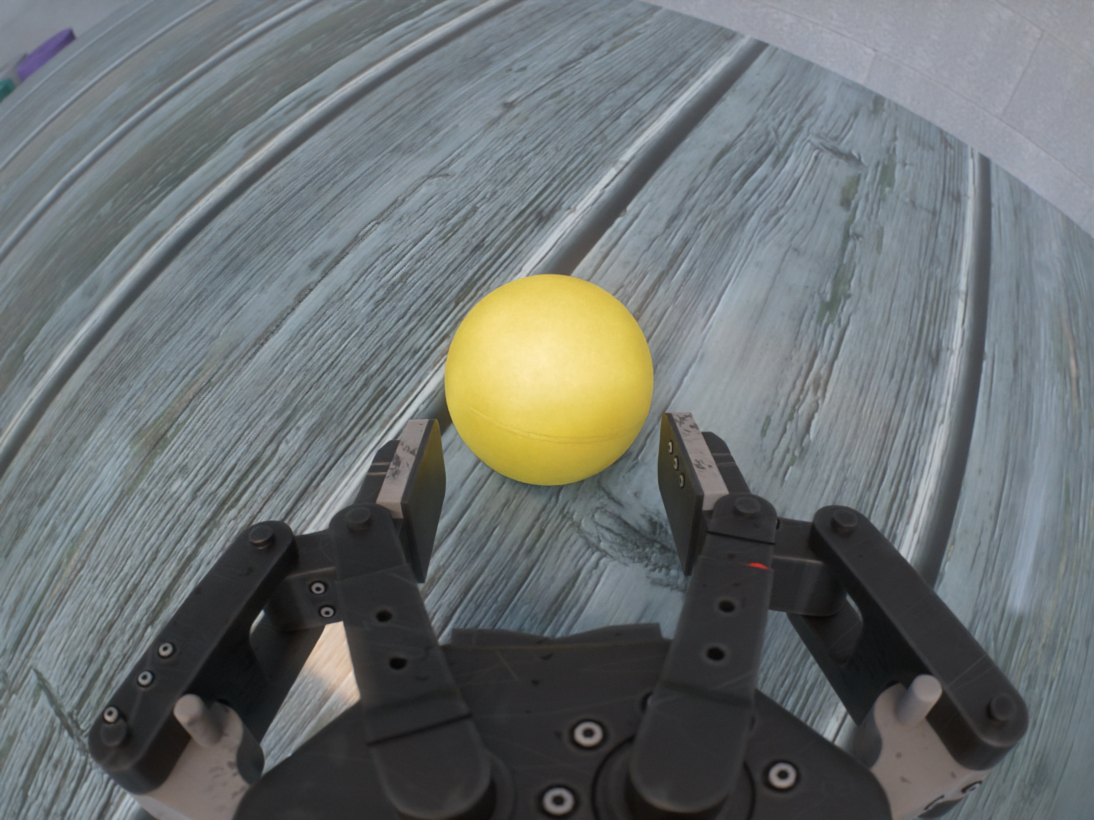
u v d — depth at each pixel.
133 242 0.262
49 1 0.732
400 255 0.249
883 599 0.078
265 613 0.099
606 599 0.182
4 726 0.140
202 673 0.069
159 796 0.054
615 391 0.155
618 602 0.182
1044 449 0.206
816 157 0.290
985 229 0.273
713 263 0.248
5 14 0.632
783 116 0.308
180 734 0.062
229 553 0.092
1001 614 0.173
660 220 0.259
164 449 0.204
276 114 0.310
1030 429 0.210
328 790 0.055
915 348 0.229
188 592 0.178
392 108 0.305
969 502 0.195
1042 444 0.207
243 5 0.423
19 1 0.646
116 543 0.185
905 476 0.201
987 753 0.051
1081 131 0.237
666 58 0.335
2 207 0.299
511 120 0.296
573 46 0.340
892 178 0.286
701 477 0.114
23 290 0.251
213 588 0.084
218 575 0.087
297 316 0.234
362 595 0.078
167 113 0.327
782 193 0.272
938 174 0.294
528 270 0.244
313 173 0.278
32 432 0.207
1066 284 0.258
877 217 0.268
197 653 0.071
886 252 0.256
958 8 0.241
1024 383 0.222
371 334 0.229
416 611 0.076
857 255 0.254
